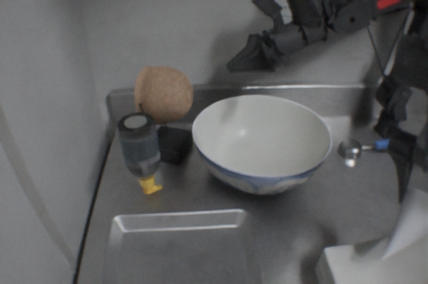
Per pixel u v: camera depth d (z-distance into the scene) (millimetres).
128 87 724
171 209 551
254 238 470
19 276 315
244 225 506
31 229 372
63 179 506
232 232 508
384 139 723
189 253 474
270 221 528
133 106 724
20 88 366
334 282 368
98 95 728
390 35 687
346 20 515
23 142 374
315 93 745
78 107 598
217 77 730
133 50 669
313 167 482
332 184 599
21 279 318
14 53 343
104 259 433
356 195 572
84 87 636
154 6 614
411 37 294
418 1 547
